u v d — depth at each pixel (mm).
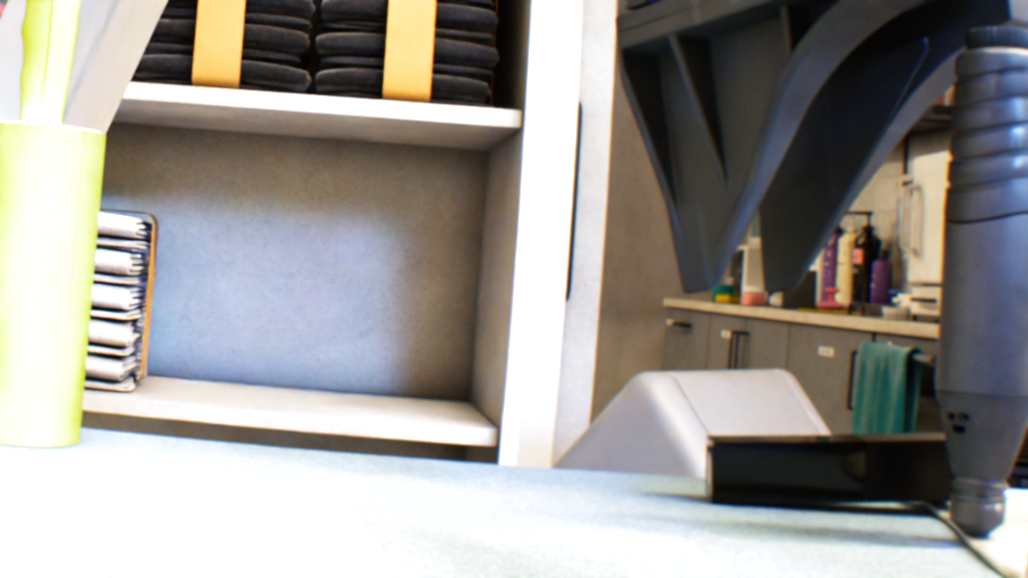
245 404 1553
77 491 374
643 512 398
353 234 1831
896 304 3001
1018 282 347
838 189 428
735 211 411
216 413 1510
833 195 429
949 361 356
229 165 1858
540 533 358
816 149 438
